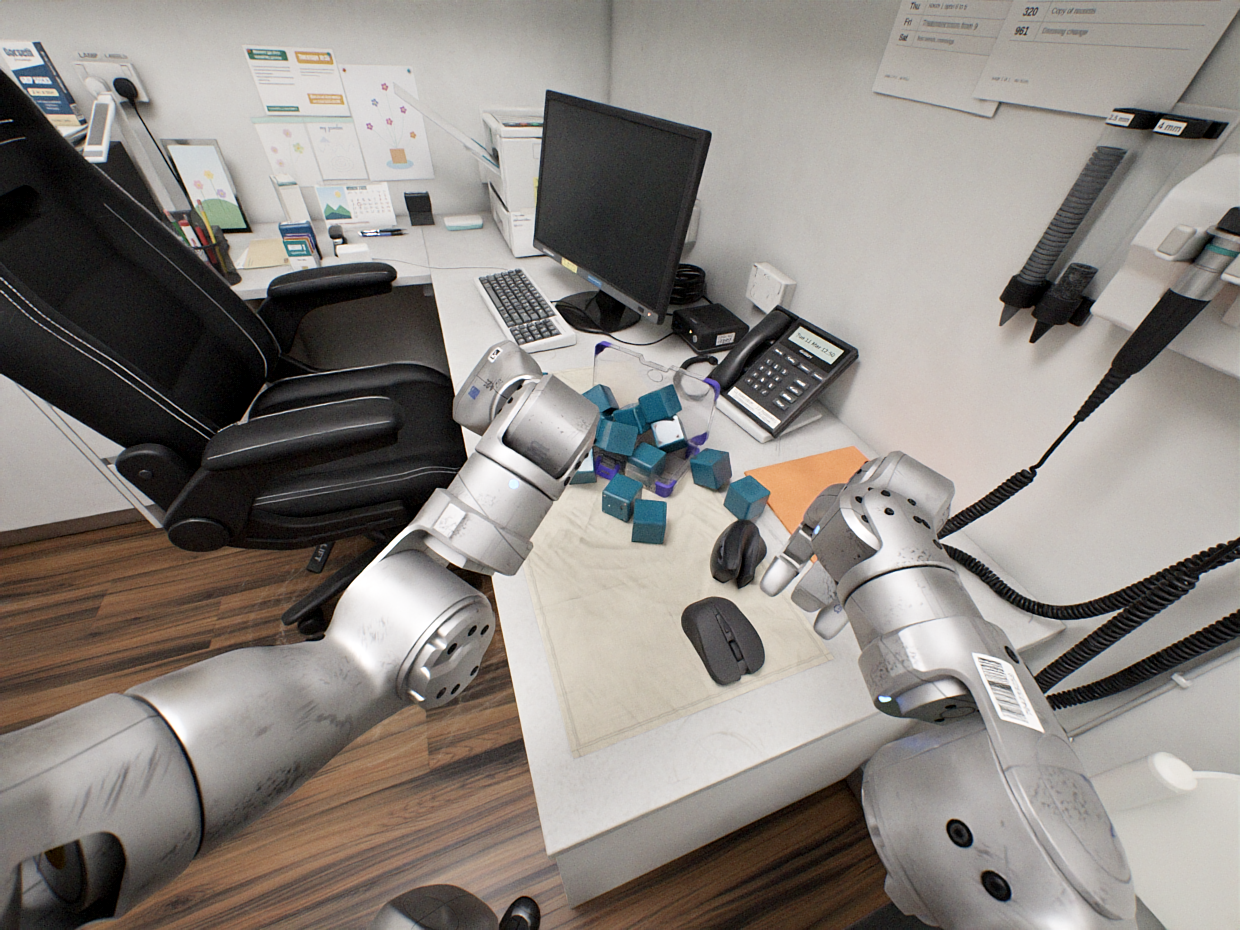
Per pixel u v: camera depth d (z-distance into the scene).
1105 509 0.551
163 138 1.317
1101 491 0.551
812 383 0.825
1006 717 0.182
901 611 0.229
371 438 0.758
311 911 0.913
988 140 0.586
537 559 0.645
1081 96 0.494
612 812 0.447
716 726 0.505
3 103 0.702
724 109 1.050
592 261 1.075
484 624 0.267
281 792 0.191
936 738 0.196
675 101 1.229
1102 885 0.151
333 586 1.281
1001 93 0.557
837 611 0.421
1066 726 0.640
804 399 0.821
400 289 1.725
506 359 0.393
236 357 1.048
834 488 0.391
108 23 1.160
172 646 1.261
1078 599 0.596
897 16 0.656
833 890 0.974
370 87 1.392
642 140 0.882
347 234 1.475
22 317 0.610
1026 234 0.569
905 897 0.185
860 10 0.707
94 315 0.764
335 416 0.747
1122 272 0.451
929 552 0.245
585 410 0.292
